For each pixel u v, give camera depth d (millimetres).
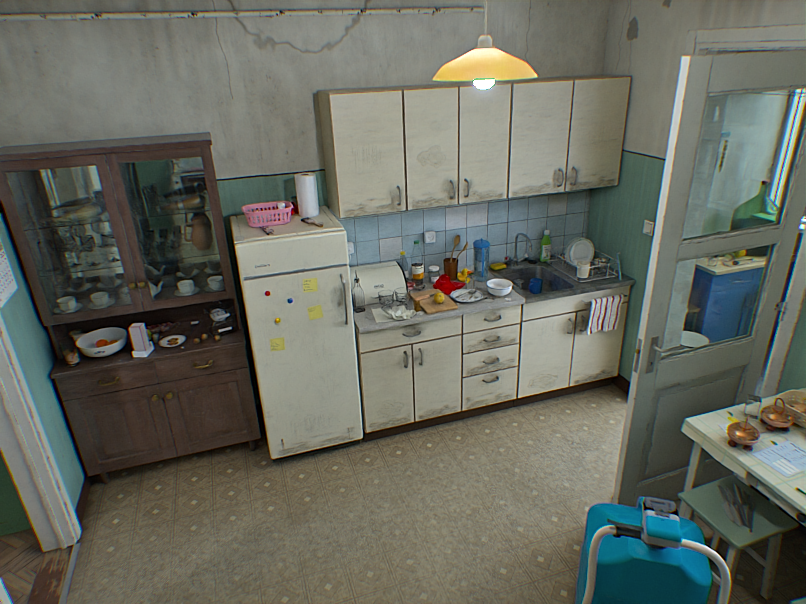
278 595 2597
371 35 3139
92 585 2683
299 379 3160
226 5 2868
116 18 2709
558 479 3226
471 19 3276
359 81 3214
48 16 2621
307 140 3250
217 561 2784
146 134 2980
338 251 2937
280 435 3265
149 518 3059
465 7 3199
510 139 3312
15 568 2788
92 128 2893
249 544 2873
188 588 2648
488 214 3798
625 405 3858
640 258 3616
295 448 3333
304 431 3306
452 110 3133
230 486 3264
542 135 3366
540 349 3686
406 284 3488
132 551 2859
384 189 3187
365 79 3220
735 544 2239
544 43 3470
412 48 3235
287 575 2695
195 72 2940
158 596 2615
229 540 2901
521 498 3100
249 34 2951
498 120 3241
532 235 3973
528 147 3368
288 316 2991
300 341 3070
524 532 2884
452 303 3373
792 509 2088
